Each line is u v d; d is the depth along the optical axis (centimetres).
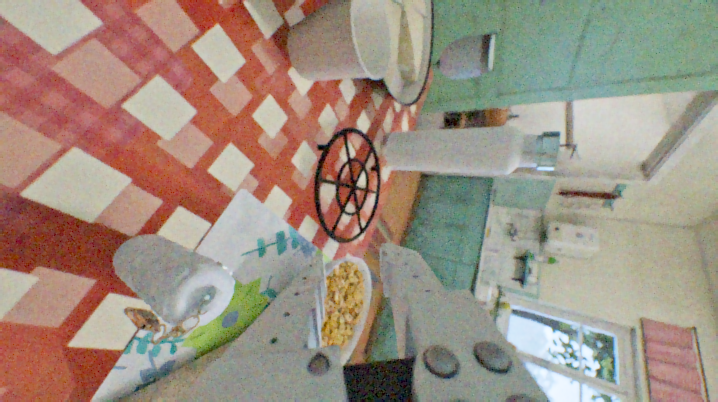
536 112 365.0
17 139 13.4
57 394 64.0
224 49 19.7
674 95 279.5
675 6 109.9
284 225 27.6
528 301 251.8
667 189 201.9
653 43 124.4
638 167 207.2
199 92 28.4
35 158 14.0
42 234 19.8
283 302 7.7
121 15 20.8
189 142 20.8
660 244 226.6
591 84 152.1
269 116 24.1
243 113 33.4
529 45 144.5
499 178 266.9
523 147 34.1
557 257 254.1
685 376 173.9
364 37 26.0
